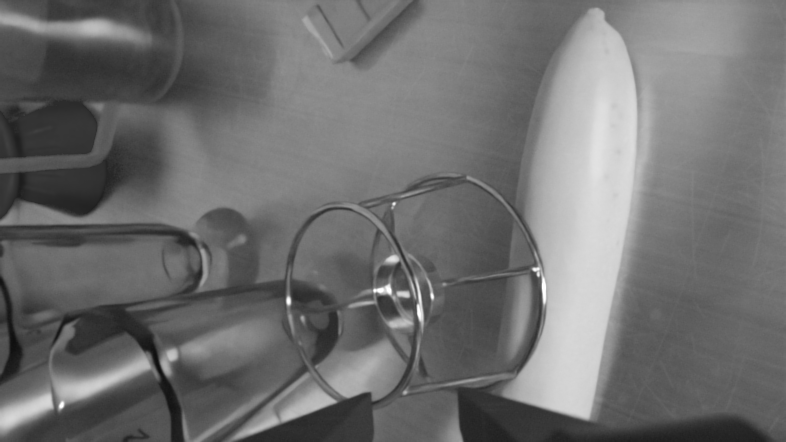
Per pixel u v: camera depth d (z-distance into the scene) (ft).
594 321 0.832
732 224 0.836
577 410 0.857
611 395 0.966
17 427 1.134
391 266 0.937
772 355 0.833
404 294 0.933
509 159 1.001
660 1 0.843
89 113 1.618
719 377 0.874
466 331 1.094
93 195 1.639
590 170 0.771
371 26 1.045
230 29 1.299
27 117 1.547
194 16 1.354
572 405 0.851
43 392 1.194
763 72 0.789
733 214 0.834
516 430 0.269
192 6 1.353
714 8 0.809
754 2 0.783
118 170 1.596
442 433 1.156
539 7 0.936
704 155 0.843
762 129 0.800
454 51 1.025
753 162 0.811
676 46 0.841
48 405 1.196
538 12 0.938
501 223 1.026
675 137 0.859
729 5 0.799
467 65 1.016
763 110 0.796
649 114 0.874
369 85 1.128
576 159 0.773
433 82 1.055
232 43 1.302
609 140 0.764
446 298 1.107
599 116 0.758
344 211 1.204
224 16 1.303
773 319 0.826
